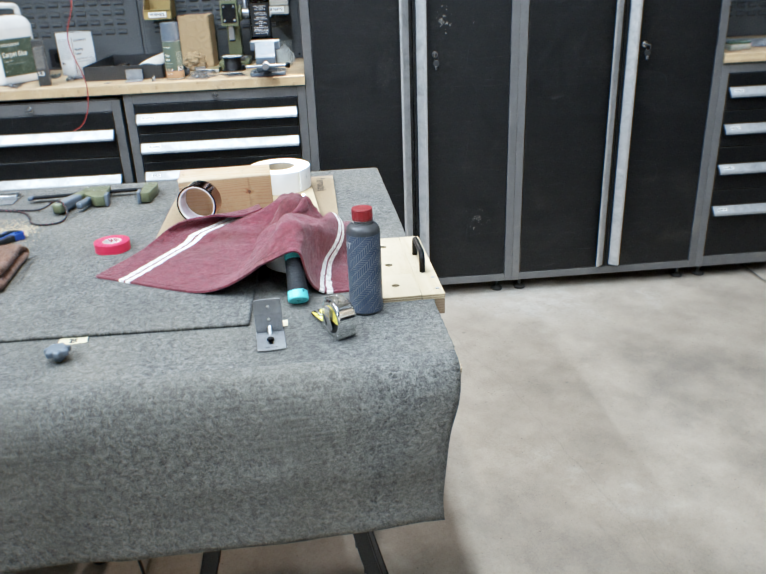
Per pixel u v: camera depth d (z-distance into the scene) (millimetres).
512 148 3025
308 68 2826
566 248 3224
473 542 1905
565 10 2837
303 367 1116
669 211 3203
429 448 1144
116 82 2829
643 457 2196
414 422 1119
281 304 1327
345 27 2783
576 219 3176
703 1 2873
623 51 2919
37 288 1419
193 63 3029
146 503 1124
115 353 1182
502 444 2278
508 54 2880
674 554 1843
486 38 2848
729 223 3253
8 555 1130
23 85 2845
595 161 3083
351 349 1166
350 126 2928
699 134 3081
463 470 2170
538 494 2063
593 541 1893
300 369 1111
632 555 1845
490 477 2137
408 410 1110
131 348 1195
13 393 1079
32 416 1054
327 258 1430
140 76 2861
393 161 3000
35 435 1052
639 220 3206
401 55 2814
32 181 2880
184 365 1139
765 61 2988
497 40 2855
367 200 1871
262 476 1124
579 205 3152
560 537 1910
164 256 1537
